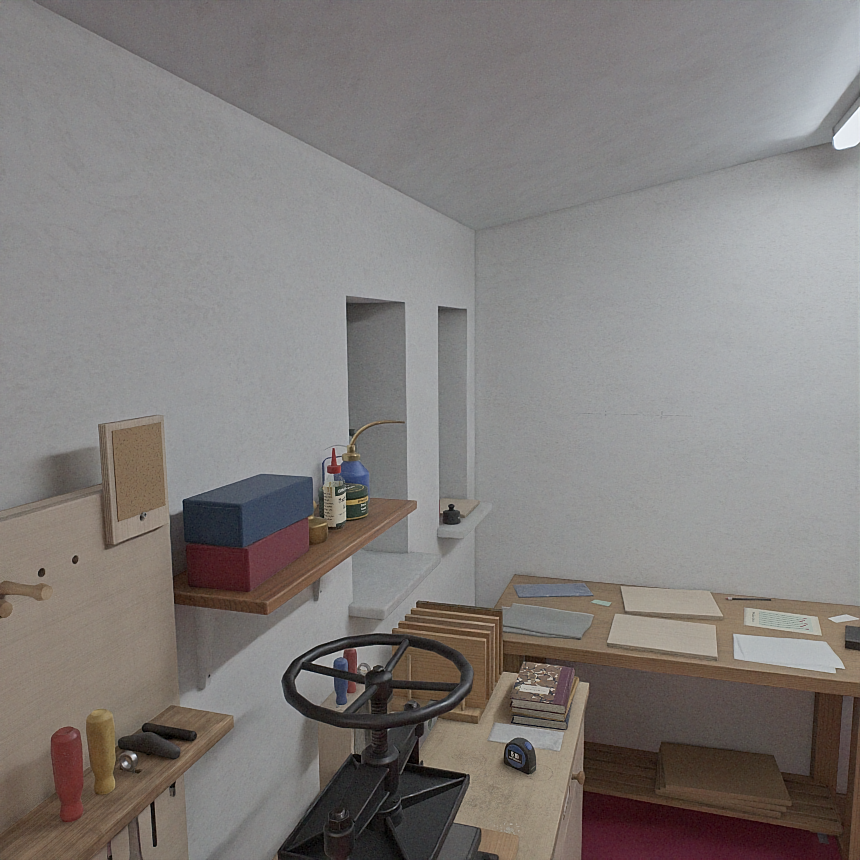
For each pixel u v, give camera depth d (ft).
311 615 5.316
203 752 3.142
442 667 6.487
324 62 3.834
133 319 3.439
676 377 8.891
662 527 9.173
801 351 8.442
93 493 2.977
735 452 8.800
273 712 4.832
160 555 3.349
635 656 7.335
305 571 3.832
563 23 3.905
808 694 8.908
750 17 4.289
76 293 3.102
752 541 8.873
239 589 3.530
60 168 2.998
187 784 3.960
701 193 8.542
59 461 3.044
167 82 3.613
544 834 4.931
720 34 4.459
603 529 9.400
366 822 3.777
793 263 8.349
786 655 7.262
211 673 4.140
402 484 7.251
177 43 3.362
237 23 3.287
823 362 8.388
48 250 2.954
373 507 5.227
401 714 3.577
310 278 5.126
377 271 6.302
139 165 3.443
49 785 2.775
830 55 5.221
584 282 9.072
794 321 8.423
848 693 6.778
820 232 8.227
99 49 3.180
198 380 3.934
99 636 2.999
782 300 8.432
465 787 4.389
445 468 9.524
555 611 8.444
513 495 9.702
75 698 2.886
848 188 8.090
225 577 3.539
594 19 3.927
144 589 3.252
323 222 5.290
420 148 5.581
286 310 4.818
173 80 3.655
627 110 5.605
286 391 4.854
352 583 6.464
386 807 4.080
